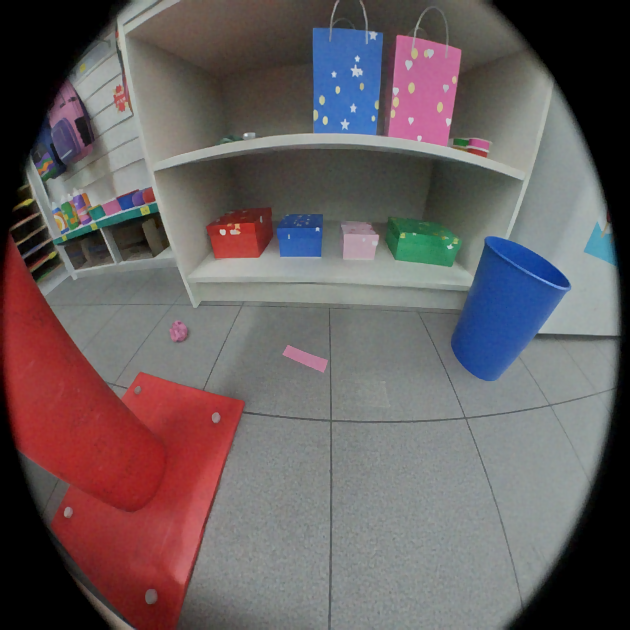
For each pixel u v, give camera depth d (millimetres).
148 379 438
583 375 373
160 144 420
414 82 328
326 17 341
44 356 119
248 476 315
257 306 663
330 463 330
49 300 832
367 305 652
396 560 223
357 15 325
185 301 704
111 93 599
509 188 389
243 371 476
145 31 245
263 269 614
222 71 578
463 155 348
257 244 646
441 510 259
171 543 223
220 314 639
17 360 90
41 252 975
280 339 551
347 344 532
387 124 410
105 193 922
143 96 327
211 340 553
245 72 629
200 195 642
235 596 196
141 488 241
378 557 229
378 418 385
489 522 227
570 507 186
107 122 677
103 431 187
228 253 672
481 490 265
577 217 265
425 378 444
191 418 374
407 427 366
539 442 291
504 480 265
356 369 473
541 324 287
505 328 332
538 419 325
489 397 388
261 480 311
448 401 396
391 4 268
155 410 380
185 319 626
